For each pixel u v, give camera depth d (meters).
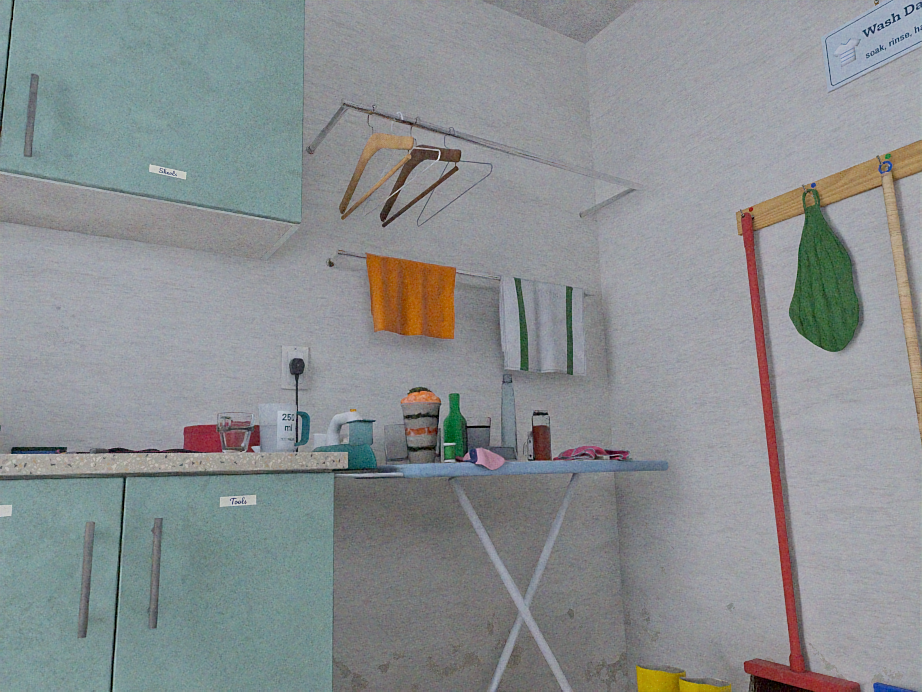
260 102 1.500
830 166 1.706
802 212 1.746
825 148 1.721
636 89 2.311
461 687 1.838
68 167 1.270
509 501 2.025
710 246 2.001
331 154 1.903
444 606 1.852
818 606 1.651
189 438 1.403
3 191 1.300
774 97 1.856
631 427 2.217
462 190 2.130
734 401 1.893
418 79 2.111
